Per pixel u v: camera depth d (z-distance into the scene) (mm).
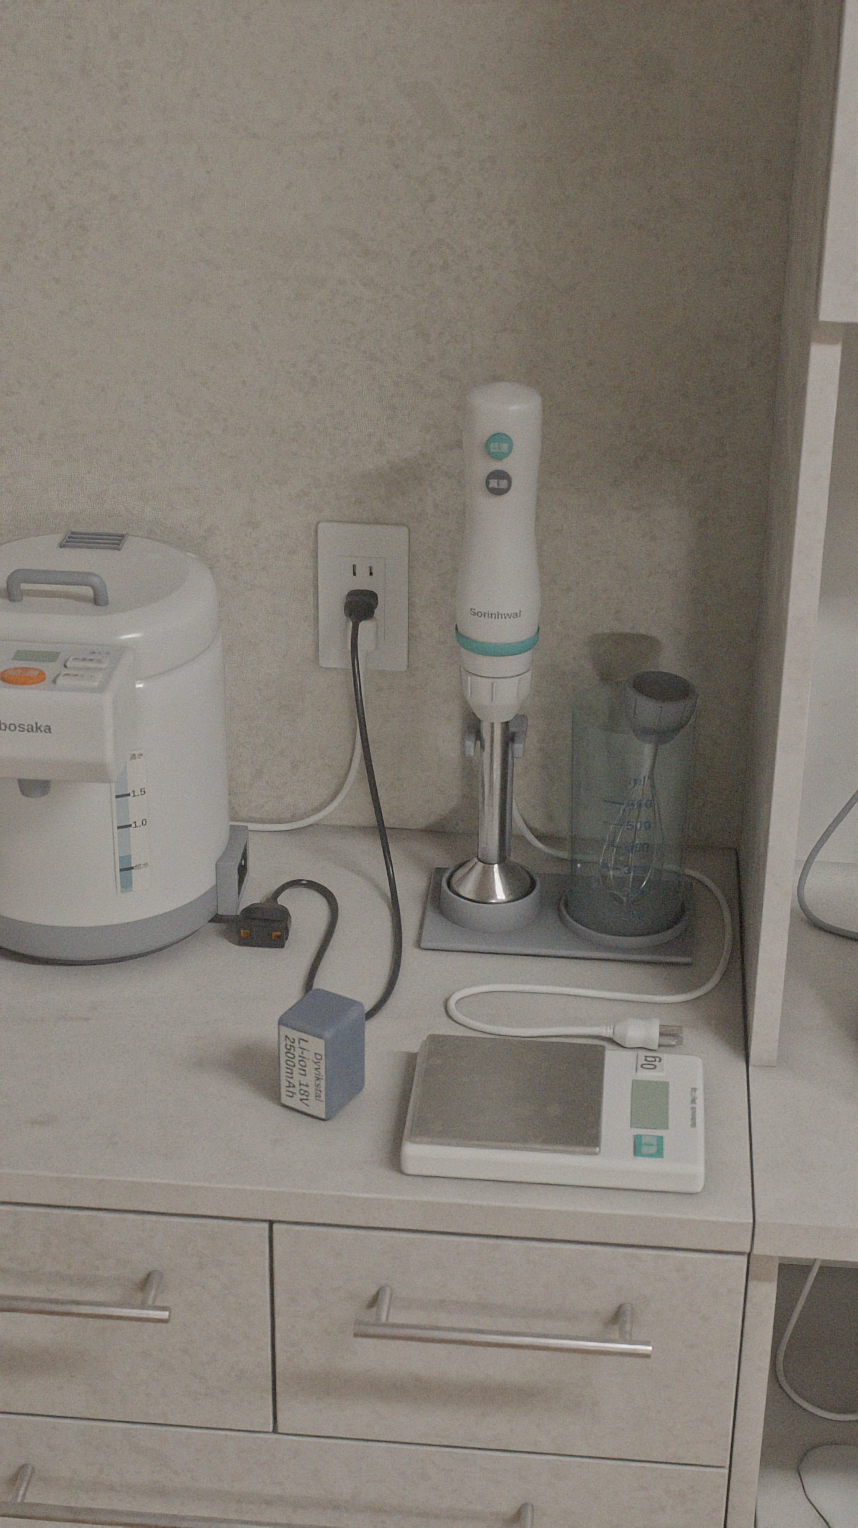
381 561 1801
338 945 1745
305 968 1716
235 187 1693
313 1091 1538
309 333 1735
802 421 1419
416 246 1699
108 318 1745
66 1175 1494
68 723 1535
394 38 1636
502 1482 1572
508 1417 1547
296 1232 1496
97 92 1672
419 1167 1489
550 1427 1547
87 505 1812
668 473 1757
